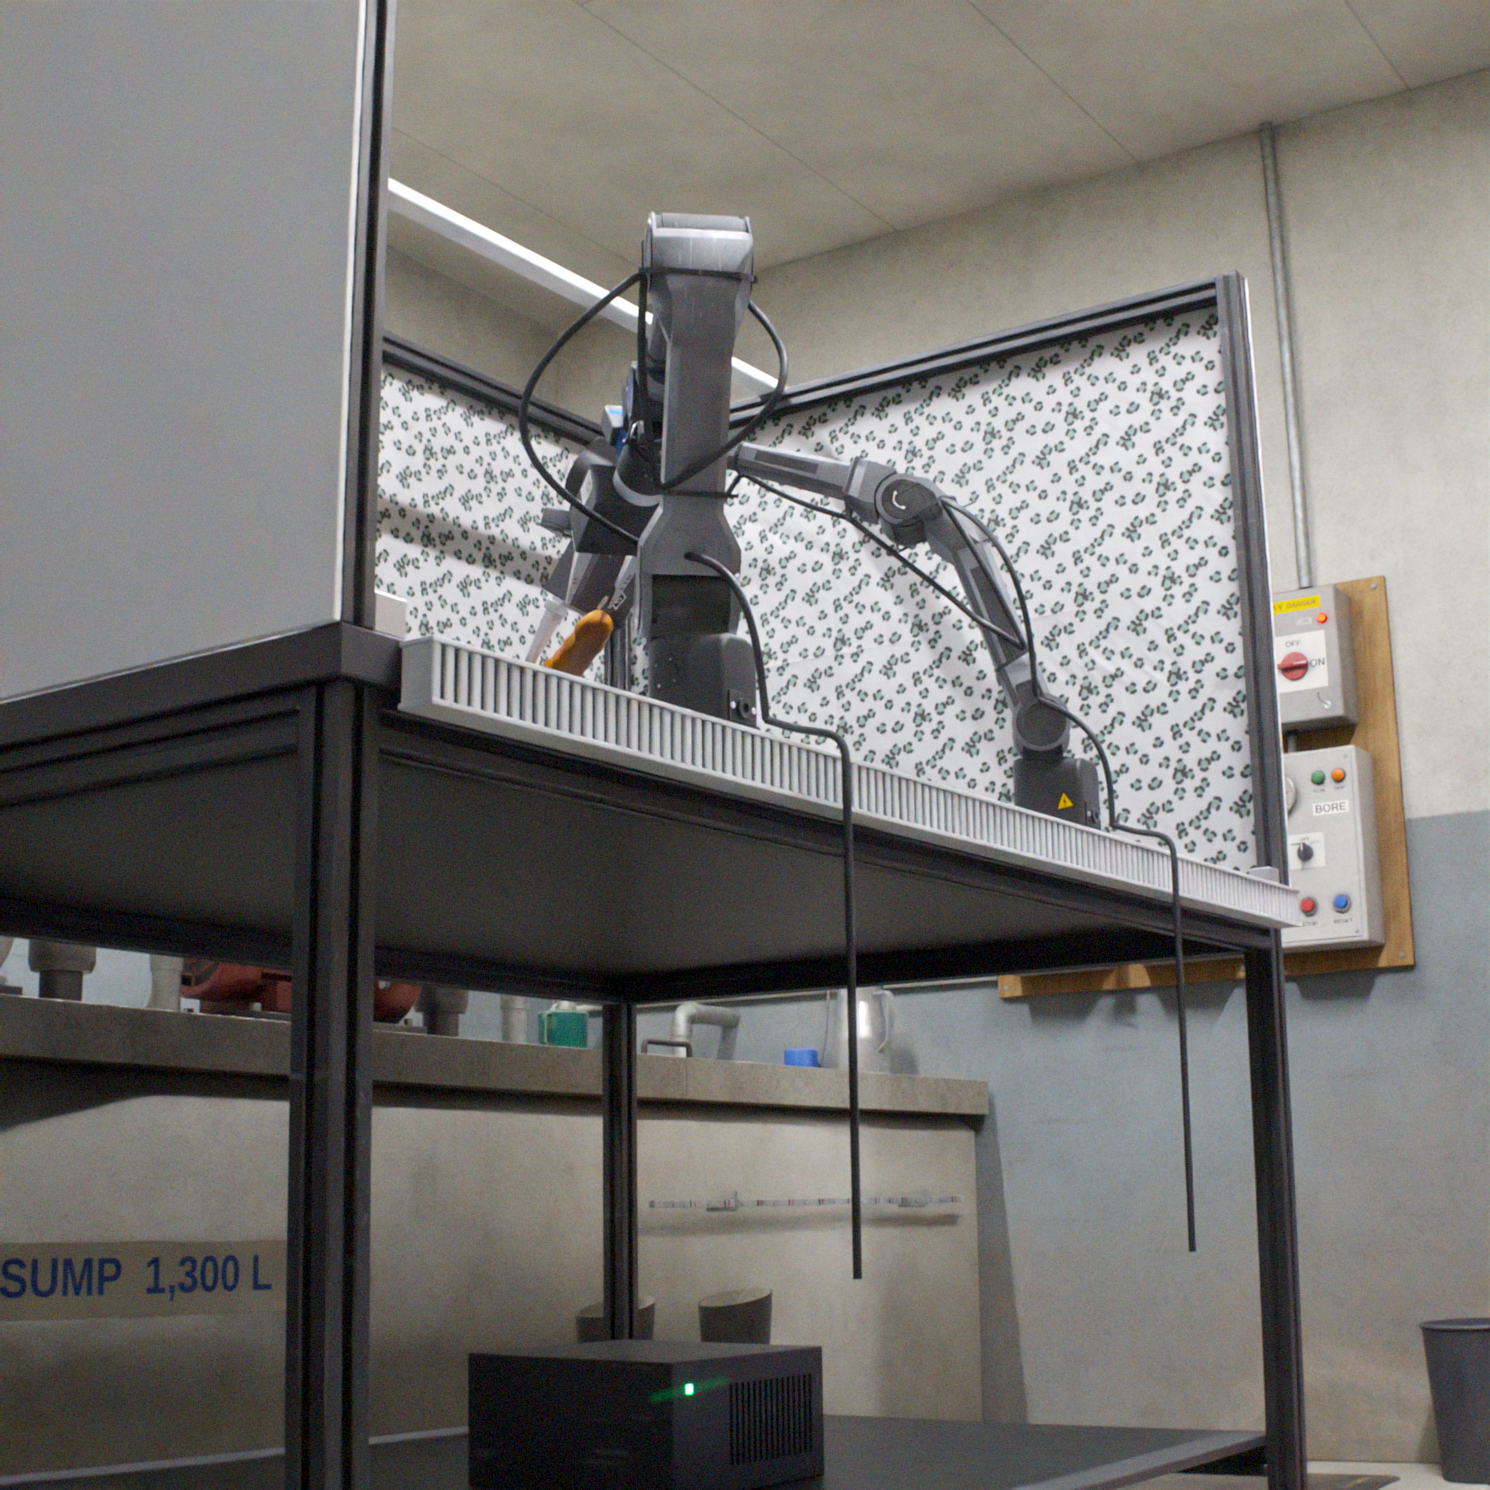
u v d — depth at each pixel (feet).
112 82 5.091
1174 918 6.996
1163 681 8.910
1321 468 13.964
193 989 9.790
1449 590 13.334
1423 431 13.609
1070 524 9.298
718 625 5.715
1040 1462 7.337
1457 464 13.443
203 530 4.569
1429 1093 12.847
